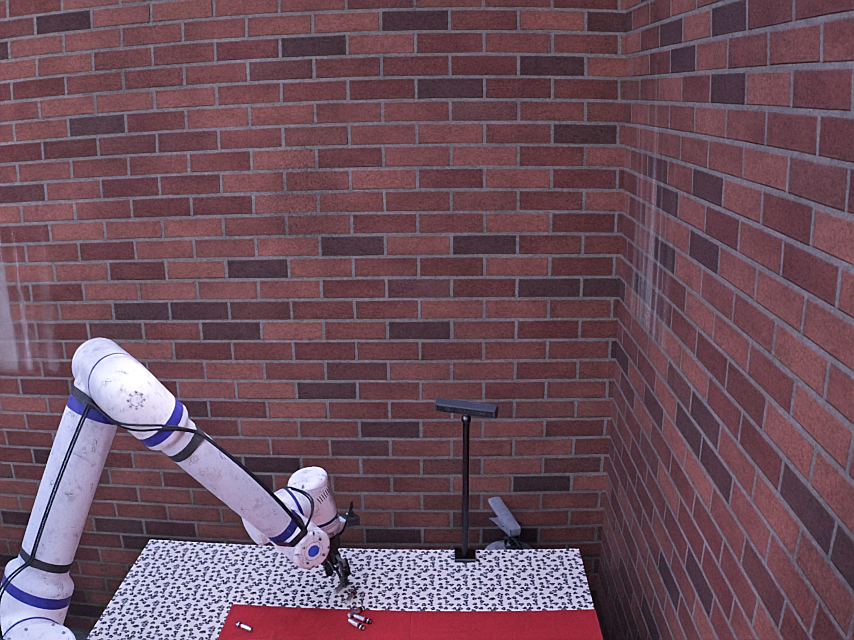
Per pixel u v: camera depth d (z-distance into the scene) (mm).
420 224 2683
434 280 2733
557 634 1875
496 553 2251
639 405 2425
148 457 2956
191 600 2020
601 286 2719
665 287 2127
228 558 2228
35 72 2572
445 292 2743
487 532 2992
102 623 1899
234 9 2504
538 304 2744
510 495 2945
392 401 2858
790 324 1306
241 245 2721
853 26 1022
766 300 1415
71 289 2784
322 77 2560
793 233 1286
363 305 2765
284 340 2809
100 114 2609
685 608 1866
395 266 2724
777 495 1344
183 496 2996
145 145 2635
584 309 2743
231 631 1896
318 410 2877
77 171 2665
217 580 2117
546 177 2626
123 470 2976
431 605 2013
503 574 2145
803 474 1238
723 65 1595
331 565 2016
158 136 2626
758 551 1419
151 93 2586
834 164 1121
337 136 2611
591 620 1922
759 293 1450
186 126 2615
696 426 1844
